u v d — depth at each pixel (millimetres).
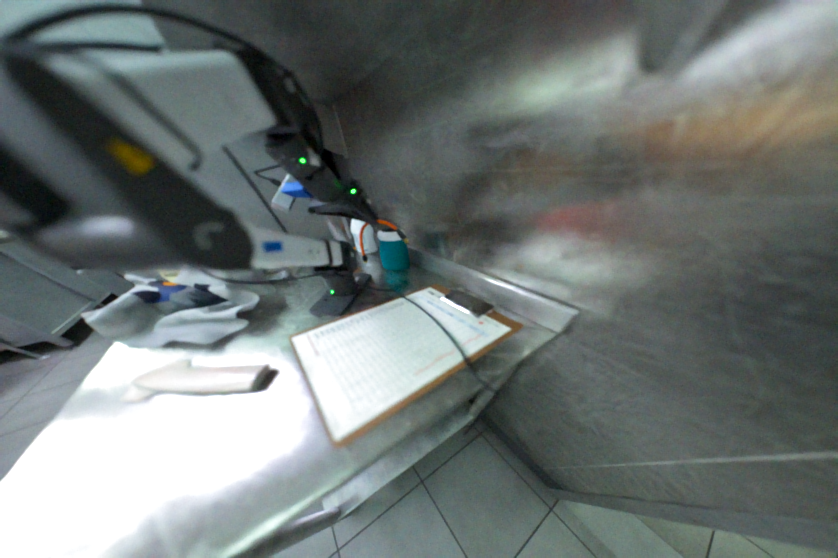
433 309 383
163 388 241
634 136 178
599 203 218
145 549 143
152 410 230
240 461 186
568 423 438
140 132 112
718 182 157
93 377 272
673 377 245
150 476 178
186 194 123
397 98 362
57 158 86
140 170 103
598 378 326
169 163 115
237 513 157
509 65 220
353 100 464
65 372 1164
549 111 213
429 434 685
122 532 150
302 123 245
